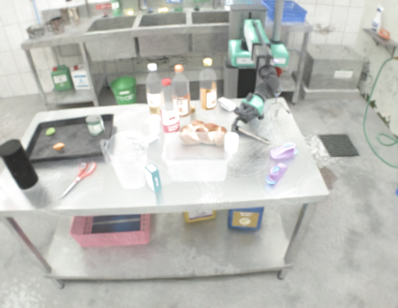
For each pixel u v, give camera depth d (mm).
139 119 1482
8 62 3041
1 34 2808
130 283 1655
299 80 2812
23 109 3102
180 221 1742
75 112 1552
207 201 1089
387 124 2730
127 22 2752
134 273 1497
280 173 1153
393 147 2499
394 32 2439
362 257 1727
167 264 1537
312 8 2886
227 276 1684
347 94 3057
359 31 3041
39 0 2631
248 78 2072
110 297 1588
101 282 1655
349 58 2835
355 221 1932
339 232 1875
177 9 2758
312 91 3025
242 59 1727
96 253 1583
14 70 3118
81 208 1070
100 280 1665
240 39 1879
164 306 1555
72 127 1445
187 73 3350
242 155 1269
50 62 3110
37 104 3164
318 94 3045
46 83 3282
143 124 1449
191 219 1704
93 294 1598
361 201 2059
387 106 2704
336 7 2876
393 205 2016
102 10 2769
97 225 1715
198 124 1342
